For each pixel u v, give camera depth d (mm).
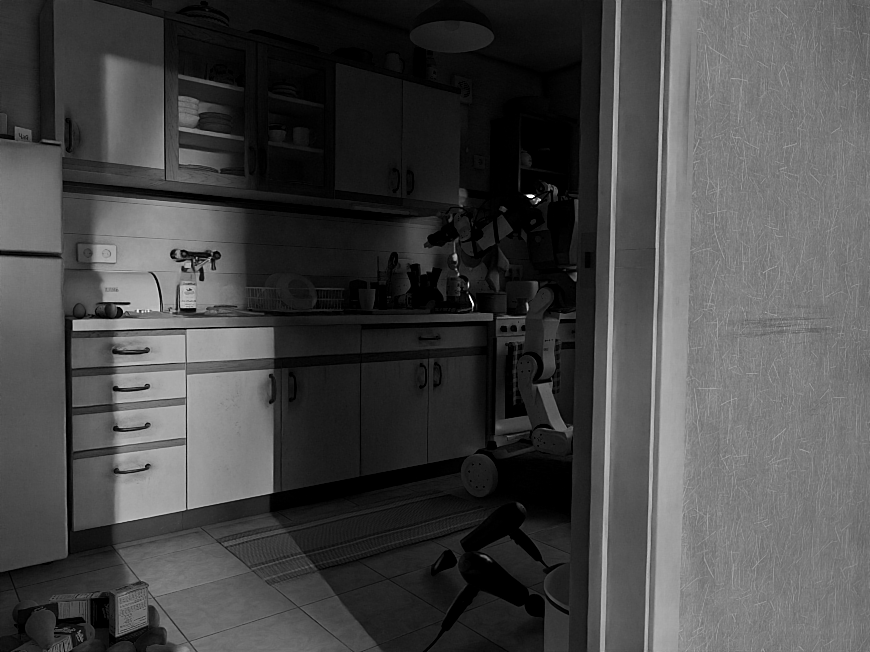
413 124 3542
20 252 2177
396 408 3248
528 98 4167
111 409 2442
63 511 2281
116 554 2439
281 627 1927
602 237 1024
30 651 1610
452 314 3389
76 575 2257
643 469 989
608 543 1041
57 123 2512
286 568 2321
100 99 2599
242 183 2971
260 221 3350
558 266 3081
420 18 2405
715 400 1089
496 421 3591
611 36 1004
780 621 1279
